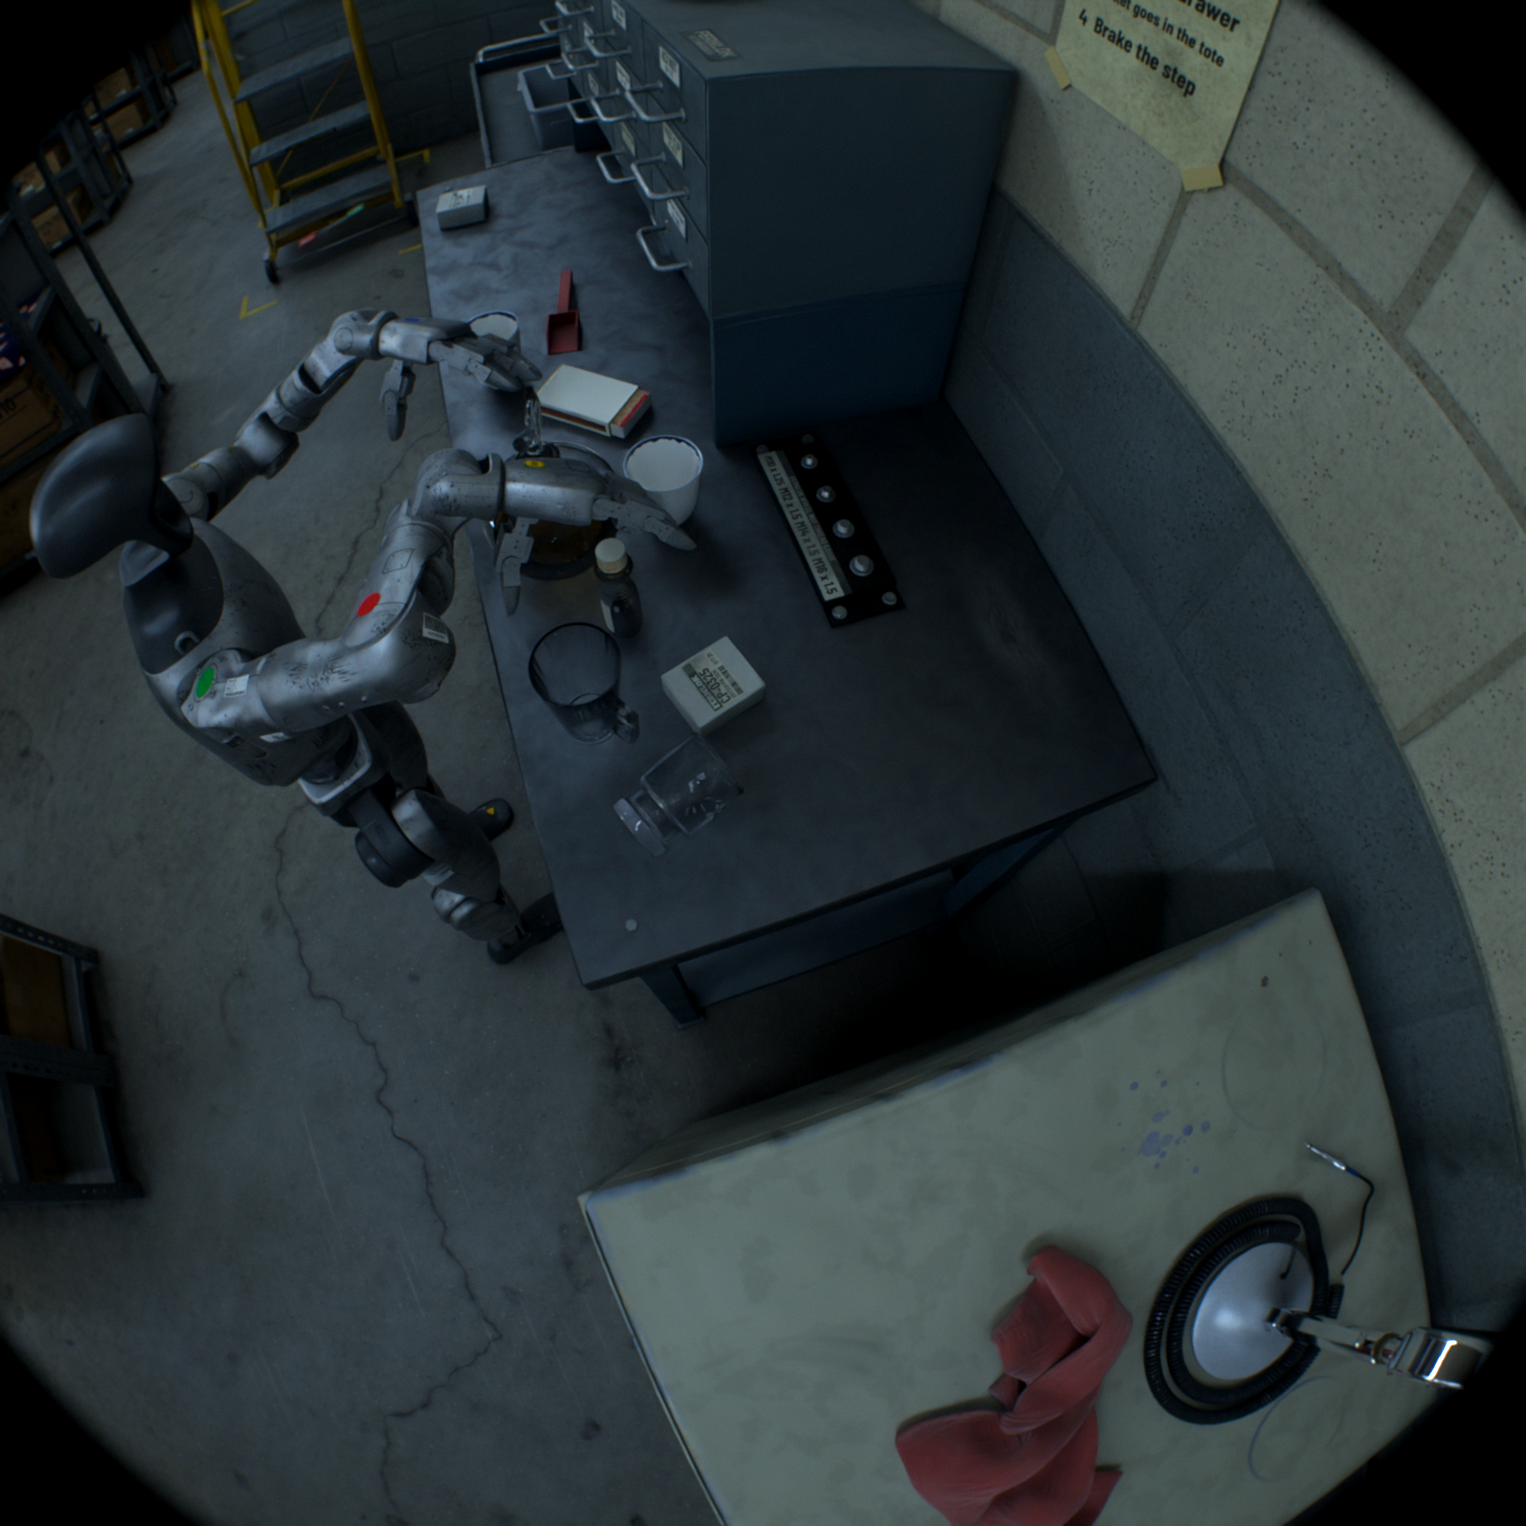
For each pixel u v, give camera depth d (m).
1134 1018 0.527
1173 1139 0.495
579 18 0.825
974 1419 0.419
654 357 1.020
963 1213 0.481
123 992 1.550
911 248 0.750
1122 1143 0.495
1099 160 0.545
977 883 1.281
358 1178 1.448
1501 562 0.345
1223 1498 0.374
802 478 0.929
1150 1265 0.461
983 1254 0.470
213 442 2.144
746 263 0.717
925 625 0.879
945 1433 0.418
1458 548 0.378
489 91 1.553
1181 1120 0.500
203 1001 1.560
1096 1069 0.515
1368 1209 0.462
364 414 2.156
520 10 2.322
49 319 1.511
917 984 1.625
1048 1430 0.388
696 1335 0.450
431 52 2.362
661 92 0.628
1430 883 0.472
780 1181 0.490
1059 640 0.877
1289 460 0.507
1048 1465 0.395
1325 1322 0.349
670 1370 0.440
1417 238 0.303
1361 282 0.366
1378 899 0.535
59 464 0.444
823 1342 0.449
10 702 1.817
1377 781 0.514
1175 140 0.449
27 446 1.596
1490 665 0.378
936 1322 0.453
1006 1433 0.396
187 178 2.966
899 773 0.819
